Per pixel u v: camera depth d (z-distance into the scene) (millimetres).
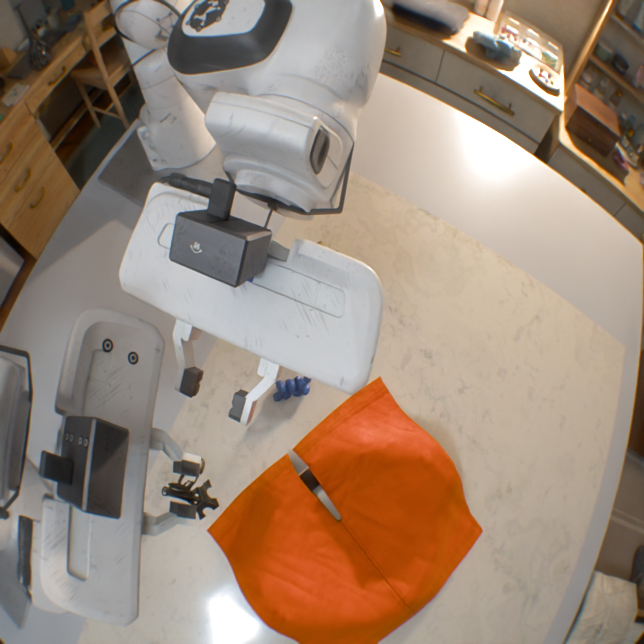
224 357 612
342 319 246
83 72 1526
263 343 249
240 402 259
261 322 249
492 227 706
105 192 720
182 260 182
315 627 442
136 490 219
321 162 216
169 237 258
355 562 500
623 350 627
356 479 528
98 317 226
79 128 1968
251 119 180
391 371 611
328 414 588
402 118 792
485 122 1131
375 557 501
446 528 498
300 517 506
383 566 491
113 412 224
